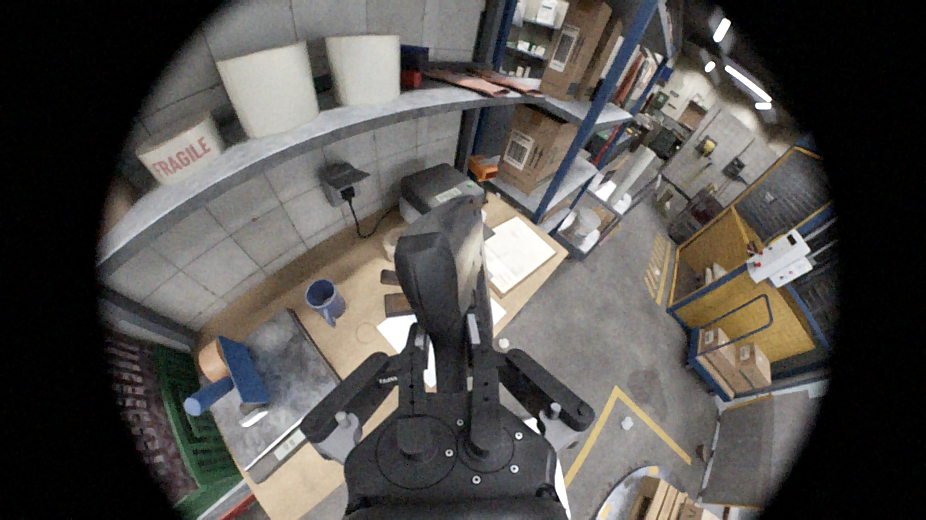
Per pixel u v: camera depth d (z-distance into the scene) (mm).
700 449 1202
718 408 1471
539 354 1505
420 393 90
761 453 786
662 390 1500
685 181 3819
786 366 1137
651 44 550
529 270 727
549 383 102
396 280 455
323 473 352
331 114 255
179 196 139
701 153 3227
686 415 1402
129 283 216
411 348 122
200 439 370
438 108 328
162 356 312
